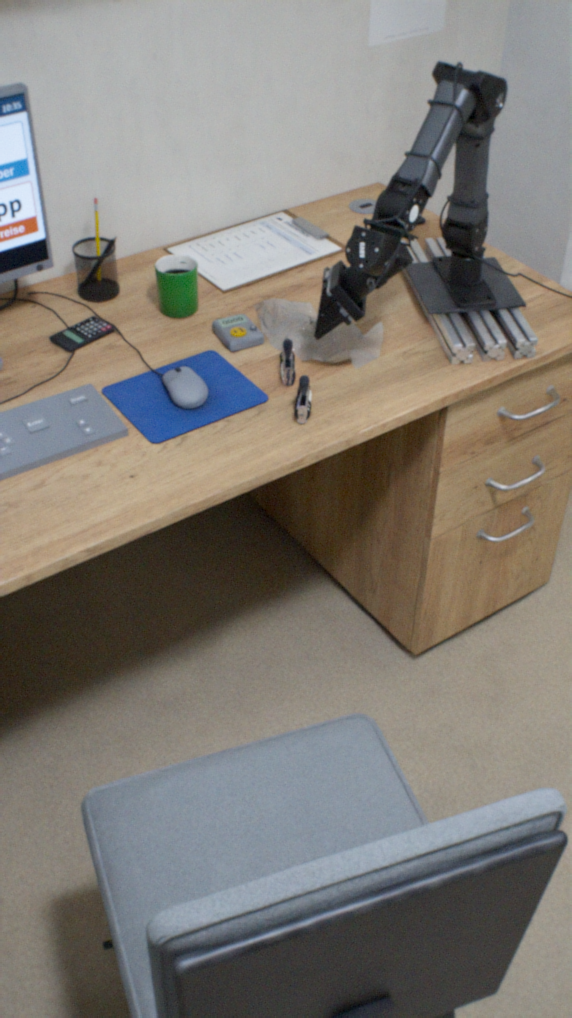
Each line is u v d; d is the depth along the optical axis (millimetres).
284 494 2575
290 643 2401
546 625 2454
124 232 2184
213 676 2326
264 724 2231
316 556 2556
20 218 1837
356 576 2426
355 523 2339
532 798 1055
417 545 2160
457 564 2227
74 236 2123
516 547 2334
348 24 2223
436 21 2349
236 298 2089
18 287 2112
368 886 1008
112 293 2072
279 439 1748
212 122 2163
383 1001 1179
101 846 1505
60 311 2042
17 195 1811
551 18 2360
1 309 2039
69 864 1982
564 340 1990
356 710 2262
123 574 2560
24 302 2066
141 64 2005
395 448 2095
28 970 1830
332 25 2201
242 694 2290
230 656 2370
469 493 2103
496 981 1285
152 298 2084
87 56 1936
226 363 1908
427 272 2083
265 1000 1058
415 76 2402
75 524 1585
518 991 1815
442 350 1958
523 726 2236
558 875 1979
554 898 1945
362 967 1089
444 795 2106
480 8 2403
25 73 1887
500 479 2142
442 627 2339
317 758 1611
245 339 1936
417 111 2462
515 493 2206
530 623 2458
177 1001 996
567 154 2465
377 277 1731
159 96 2062
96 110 2003
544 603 2507
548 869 1078
